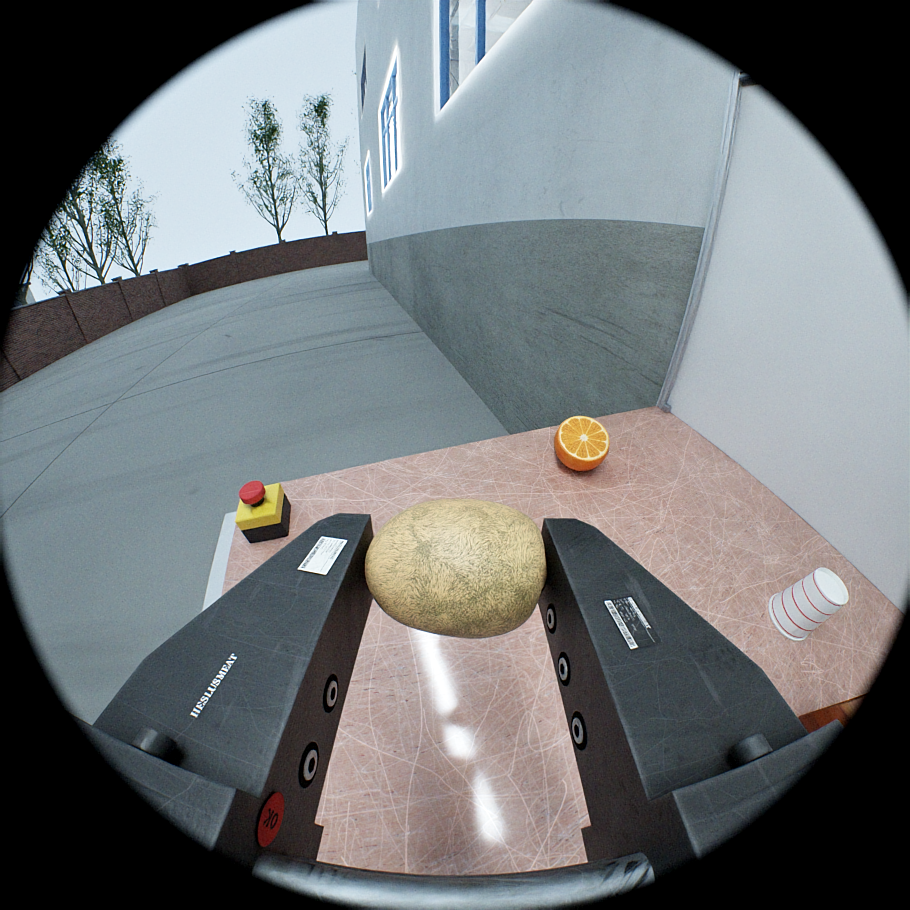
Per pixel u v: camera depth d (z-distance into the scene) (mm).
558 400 1313
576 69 581
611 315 891
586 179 771
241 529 381
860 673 188
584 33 483
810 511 394
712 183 436
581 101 633
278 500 413
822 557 338
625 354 881
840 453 332
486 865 136
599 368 1016
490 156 1235
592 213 810
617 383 948
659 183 555
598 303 930
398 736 227
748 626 282
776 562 349
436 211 2232
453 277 2223
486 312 1812
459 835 157
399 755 213
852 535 315
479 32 935
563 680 59
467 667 287
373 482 518
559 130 773
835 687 188
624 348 878
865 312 250
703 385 605
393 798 180
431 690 267
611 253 802
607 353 958
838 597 215
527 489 505
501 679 276
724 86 302
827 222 256
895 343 220
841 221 236
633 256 729
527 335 1430
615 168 654
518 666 287
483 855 143
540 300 1249
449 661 293
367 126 5617
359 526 82
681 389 670
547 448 593
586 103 622
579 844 143
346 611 63
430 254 2679
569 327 1115
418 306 3649
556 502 481
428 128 1900
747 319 458
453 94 1342
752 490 482
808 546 360
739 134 313
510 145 1056
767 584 323
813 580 238
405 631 320
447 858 141
